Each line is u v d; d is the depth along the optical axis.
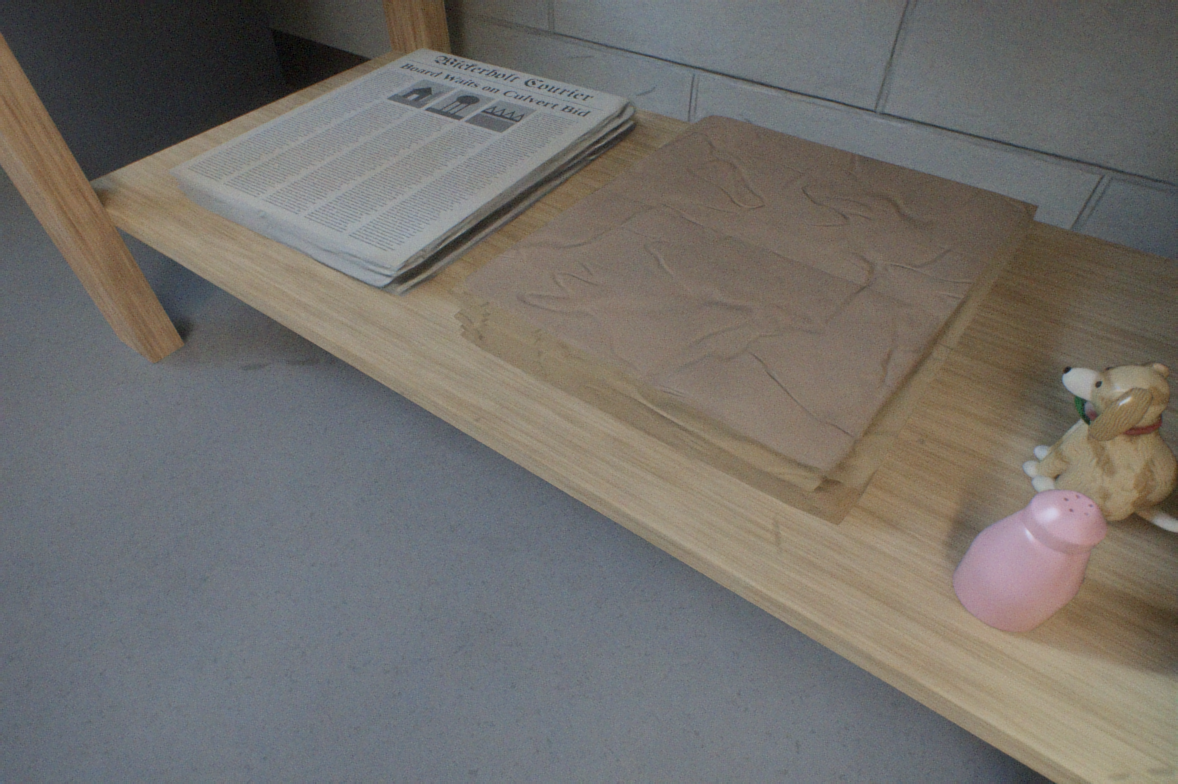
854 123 0.721
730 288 0.483
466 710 0.516
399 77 0.778
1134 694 0.336
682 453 0.446
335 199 0.606
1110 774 0.313
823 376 0.422
